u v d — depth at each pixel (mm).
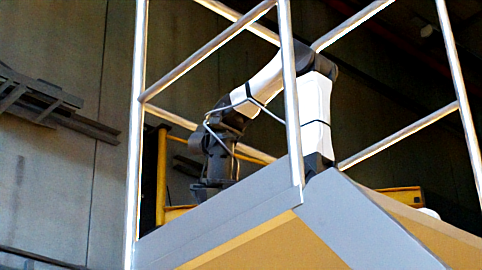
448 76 8380
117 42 5413
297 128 1426
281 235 1454
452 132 8199
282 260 1550
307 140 1593
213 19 6276
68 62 5026
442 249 1535
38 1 5083
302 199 1333
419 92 8125
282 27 1557
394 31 8141
